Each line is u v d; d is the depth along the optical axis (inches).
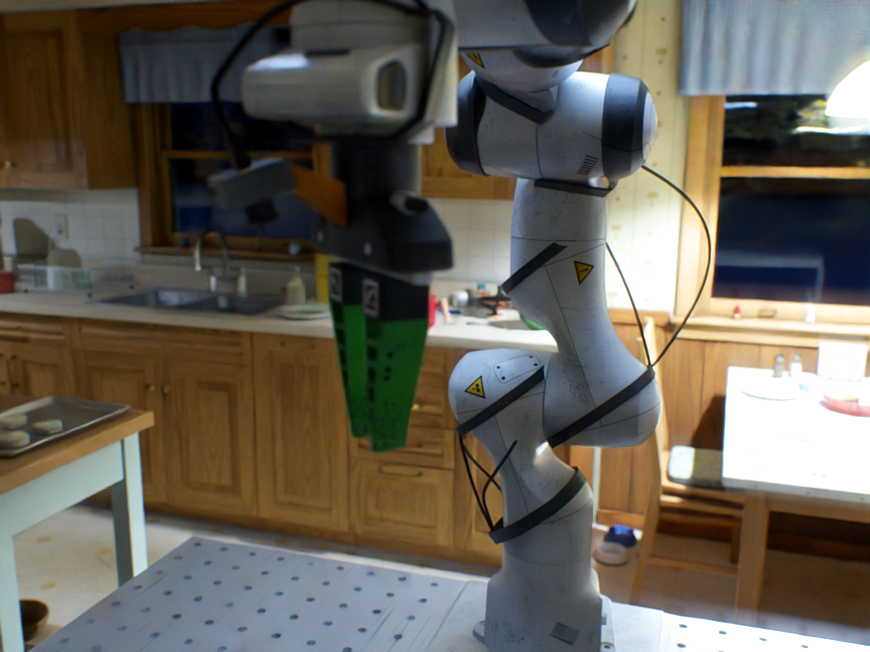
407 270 16.43
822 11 116.91
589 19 18.72
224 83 147.20
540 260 37.68
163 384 137.35
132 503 87.13
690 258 130.64
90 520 144.34
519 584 41.33
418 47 16.35
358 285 19.38
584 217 37.33
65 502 78.55
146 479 142.63
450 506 125.02
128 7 140.04
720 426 134.75
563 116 33.10
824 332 125.83
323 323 126.76
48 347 143.51
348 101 14.82
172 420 138.17
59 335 142.64
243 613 47.46
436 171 128.70
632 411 38.07
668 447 138.06
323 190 17.55
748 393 115.08
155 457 140.75
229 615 47.24
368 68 14.78
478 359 40.88
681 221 130.61
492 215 139.67
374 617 47.16
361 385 19.88
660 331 134.87
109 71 152.02
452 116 17.70
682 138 128.24
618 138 32.83
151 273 161.91
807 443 95.01
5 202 171.34
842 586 124.03
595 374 38.14
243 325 128.98
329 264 19.97
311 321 128.22
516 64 27.47
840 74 117.53
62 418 84.56
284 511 134.61
